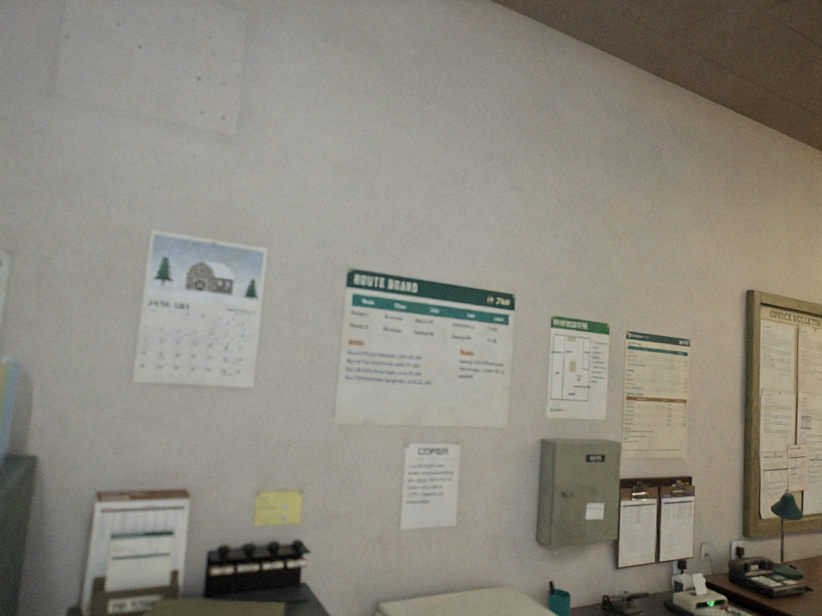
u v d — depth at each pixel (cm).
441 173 193.6
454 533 188.6
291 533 162.9
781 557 254.3
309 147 171.6
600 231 228.2
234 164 160.7
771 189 287.8
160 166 151.4
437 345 188.9
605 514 209.5
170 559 134.5
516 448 202.6
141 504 137.8
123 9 149.0
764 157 286.4
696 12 205.3
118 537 130.5
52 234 138.9
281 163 167.2
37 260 137.1
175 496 141.8
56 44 141.3
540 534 202.2
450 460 189.1
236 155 161.1
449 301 192.1
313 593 152.4
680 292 249.7
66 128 141.4
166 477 148.2
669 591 231.7
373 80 183.1
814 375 294.6
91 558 130.4
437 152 193.3
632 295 235.1
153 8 152.6
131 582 129.6
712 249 262.1
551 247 215.4
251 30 165.0
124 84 148.3
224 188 159.1
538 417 208.1
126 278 146.2
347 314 174.4
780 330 282.1
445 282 192.1
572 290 219.3
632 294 235.1
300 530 164.2
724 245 266.6
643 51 232.1
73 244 140.9
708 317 258.1
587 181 226.2
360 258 177.7
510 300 204.5
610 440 219.9
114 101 146.9
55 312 138.3
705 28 214.0
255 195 163.1
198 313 153.8
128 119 148.3
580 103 226.7
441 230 192.4
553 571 207.7
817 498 289.3
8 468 117.1
